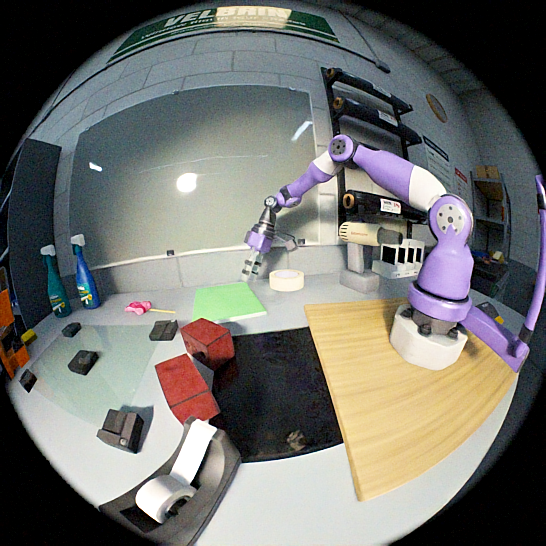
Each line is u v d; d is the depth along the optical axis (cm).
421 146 63.1
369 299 46.0
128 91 27.2
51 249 26.6
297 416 16.8
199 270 61.8
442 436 7.3
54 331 23.9
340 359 23.5
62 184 32.3
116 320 36.4
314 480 8.8
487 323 10.9
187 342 27.0
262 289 57.1
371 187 65.5
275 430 15.1
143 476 6.3
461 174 75.8
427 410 11.5
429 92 46.6
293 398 19.5
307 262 69.6
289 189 41.3
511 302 76.2
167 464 7.5
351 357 23.6
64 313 32.4
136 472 6.4
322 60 38.7
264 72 39.9
